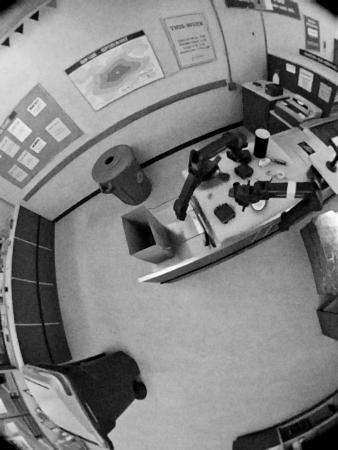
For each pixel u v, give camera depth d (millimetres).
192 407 1021
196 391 1123
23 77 713
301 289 1218
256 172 965
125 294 1849
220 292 1526
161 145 2255
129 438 835
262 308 1311
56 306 2044
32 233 2180
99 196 2647
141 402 1187
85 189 2485
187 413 987
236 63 1249
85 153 1926
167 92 1539
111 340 1661
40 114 1182
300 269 1297
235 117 2080
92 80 1135
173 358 1381
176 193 2144
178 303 1620
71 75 986
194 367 1272
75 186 2344
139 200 2188
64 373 664
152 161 2476
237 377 1073
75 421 394
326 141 826
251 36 838
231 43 979
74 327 1884
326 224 1057
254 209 865
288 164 900
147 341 1543
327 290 941
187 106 1778
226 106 1874
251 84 1396
